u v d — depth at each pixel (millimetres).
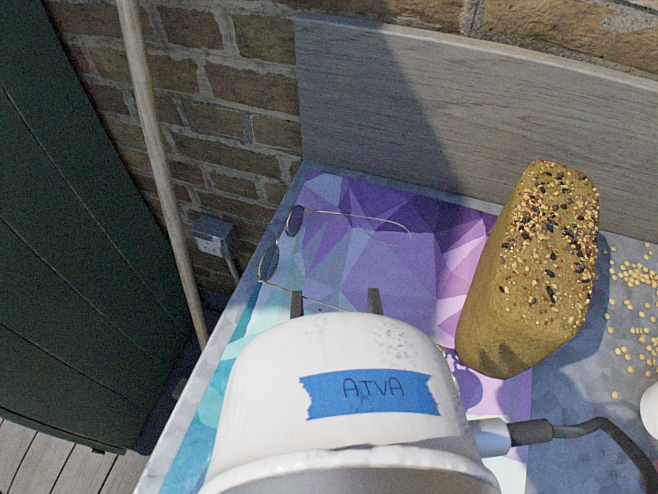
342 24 368
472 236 446
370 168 504
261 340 116
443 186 486
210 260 1009
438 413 92
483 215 467
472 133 413
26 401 603
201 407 327
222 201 760
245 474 69
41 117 537
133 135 684
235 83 515
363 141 472
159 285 964
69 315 681
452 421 92
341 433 82
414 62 373
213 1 431
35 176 551
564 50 351
